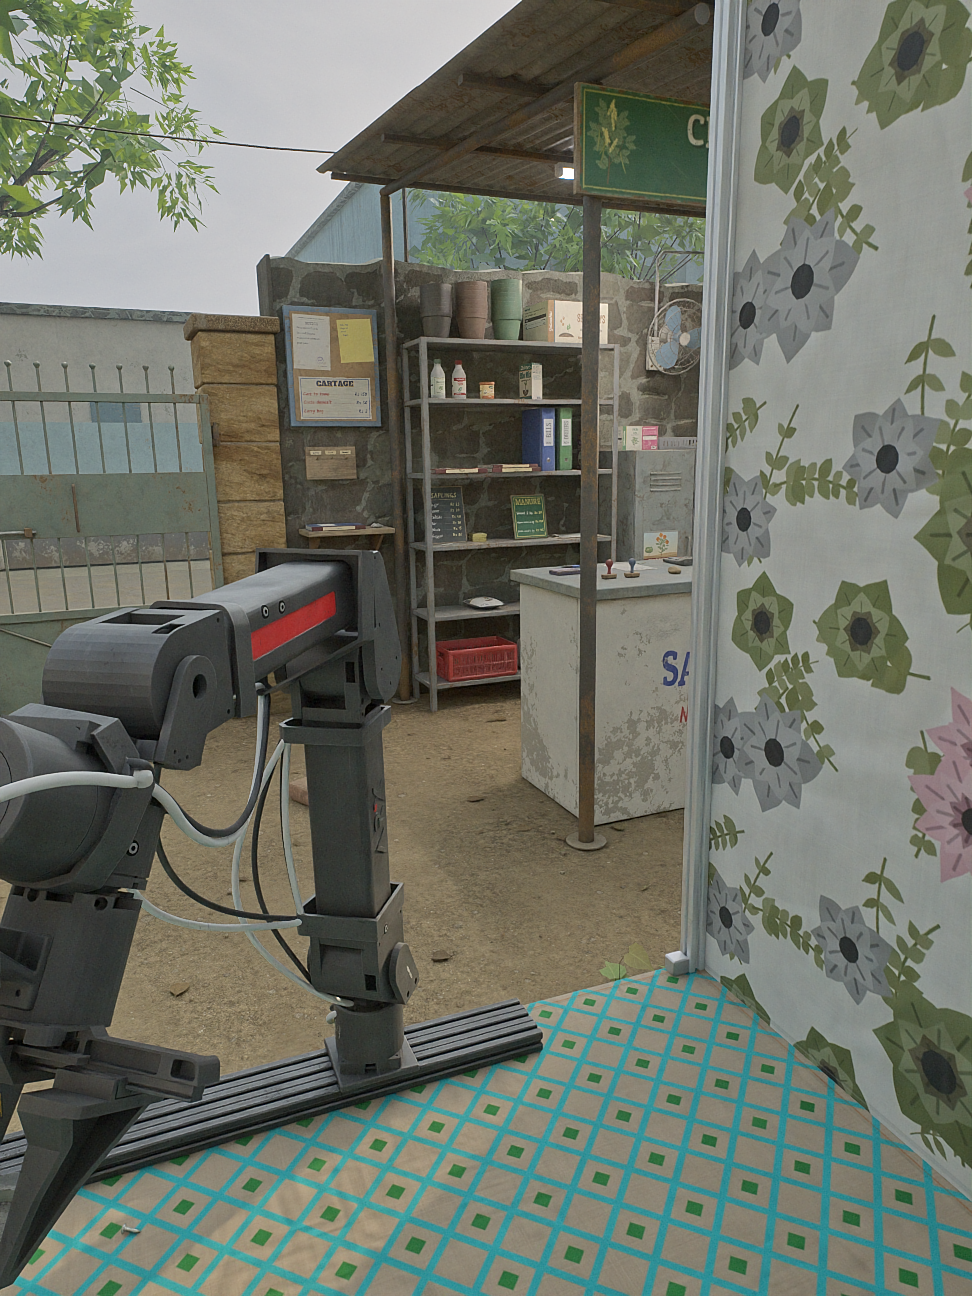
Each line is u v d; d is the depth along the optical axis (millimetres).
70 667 424
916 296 632
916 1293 595
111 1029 2080
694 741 902
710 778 912
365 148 3712
